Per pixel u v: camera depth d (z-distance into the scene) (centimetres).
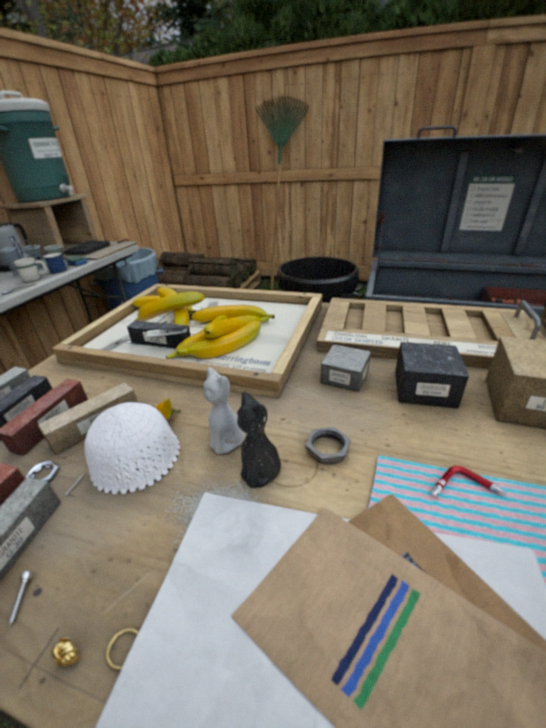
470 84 228.7
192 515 36.7
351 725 21.8
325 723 22.1
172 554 33.3
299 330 64.7
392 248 213.8
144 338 66.9
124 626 28.1
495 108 232.5
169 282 300.1
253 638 26.7
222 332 62.3
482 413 47.5
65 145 218.8
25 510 34.1
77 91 220.8
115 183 265.0
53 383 60.4
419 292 209.6
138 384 58.6
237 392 55.0
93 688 24.6
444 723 21.5
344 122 265.7
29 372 64.1
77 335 68.6
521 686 22.6
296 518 35.6
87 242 199.8
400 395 49.7
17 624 28.4
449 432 44.8
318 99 262.9
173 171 329.6
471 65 223.2
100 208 254.1
